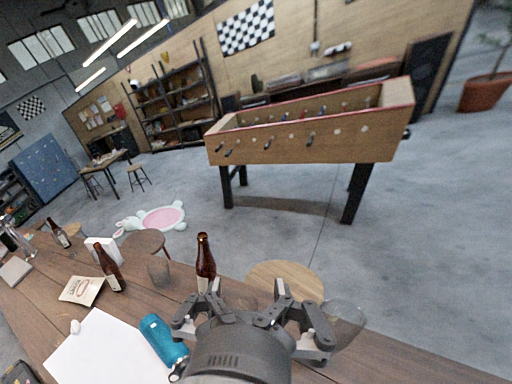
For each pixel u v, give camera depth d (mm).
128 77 2994
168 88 2653
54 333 825
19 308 1108
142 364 525
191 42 1710
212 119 2396
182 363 401
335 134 549
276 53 1109
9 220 1163
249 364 81
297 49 924
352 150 519
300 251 1007
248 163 1198
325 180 1031
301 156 803
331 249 827
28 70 4311
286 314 120
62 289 983
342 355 206
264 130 902
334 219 871
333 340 71
